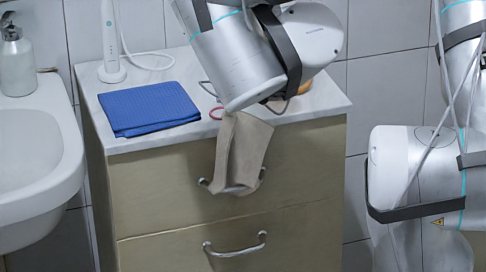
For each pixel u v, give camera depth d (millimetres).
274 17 1417
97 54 2032
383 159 1114
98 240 2183
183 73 1963
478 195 1102
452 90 1171
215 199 1874
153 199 1833
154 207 1842
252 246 1906
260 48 1405
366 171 1216
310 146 1882
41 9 1948
